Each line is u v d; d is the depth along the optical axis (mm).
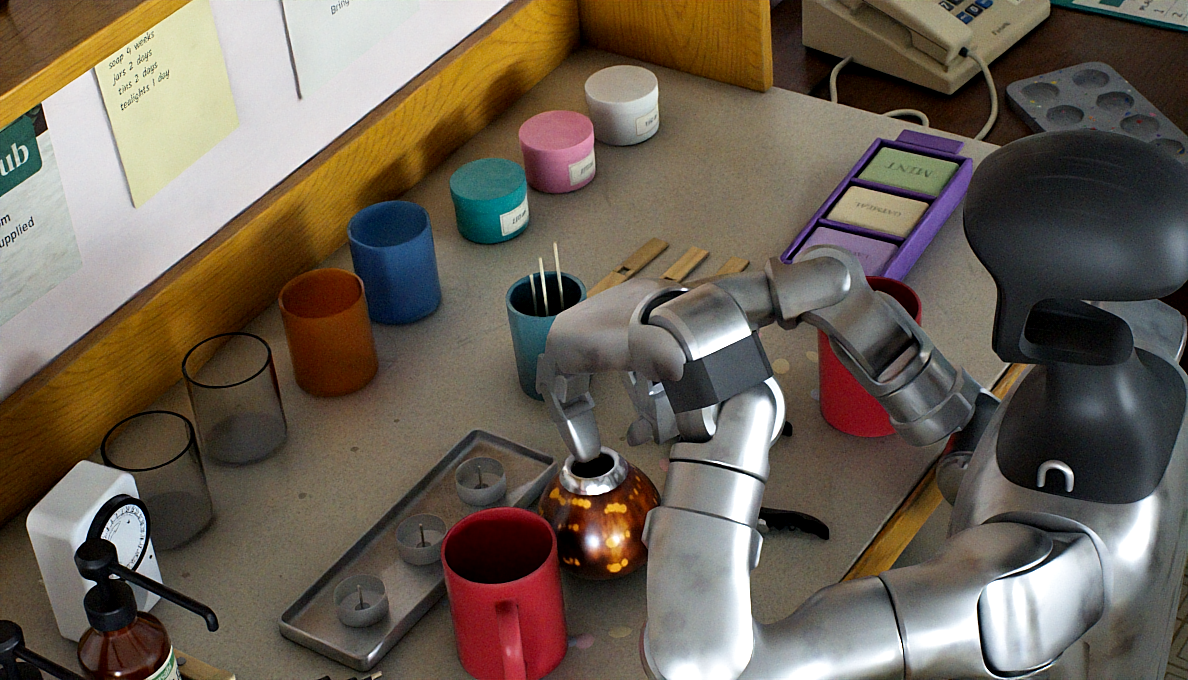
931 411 1629
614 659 1580
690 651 1270
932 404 1629
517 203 1990
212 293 1884
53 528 1561
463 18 2111
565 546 1604
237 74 1861
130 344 1815
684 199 2032
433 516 1687
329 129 1986
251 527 1726
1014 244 1272
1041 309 1379
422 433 1799
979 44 2461
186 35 1788
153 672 1472
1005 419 1402
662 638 1275
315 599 1649
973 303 1871
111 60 1725
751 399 1302
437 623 1624
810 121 2118
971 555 1293
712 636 1271
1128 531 1327
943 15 2430
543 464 1746
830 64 2509
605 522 1594
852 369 1628
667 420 1395
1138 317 1477
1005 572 1276
